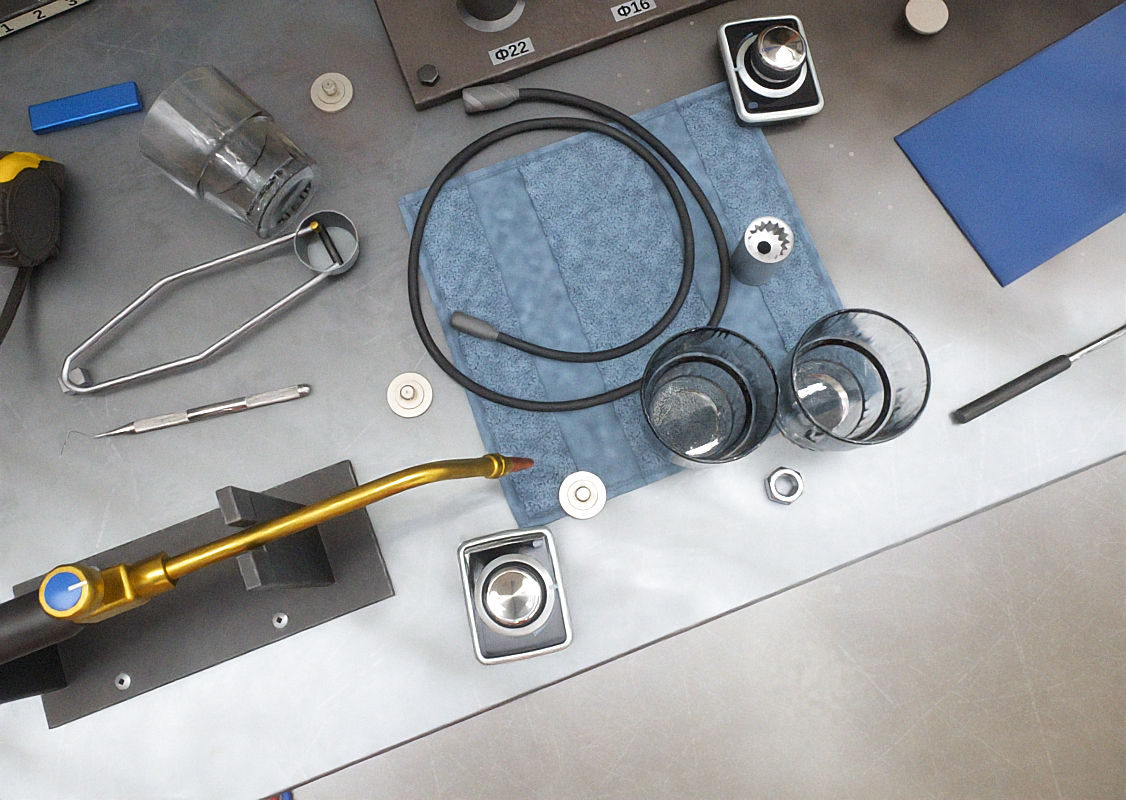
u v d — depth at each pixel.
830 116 0.640
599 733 1.316
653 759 1.308
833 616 1.346
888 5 0.657
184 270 0.605
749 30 0.630
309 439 0.597
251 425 0.599
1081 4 0.655
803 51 0.603
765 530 0.583
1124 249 0.619
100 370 0.608
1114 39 0.647
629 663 1.335
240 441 0.597
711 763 1.307
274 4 0.661
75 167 0.637
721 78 0.646
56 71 0.652
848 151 0.634
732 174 0.627
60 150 0.640
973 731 1.313
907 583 1.355
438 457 0.594
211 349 0.594
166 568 0.445
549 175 0.628
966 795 1.295
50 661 0.553
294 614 0.569
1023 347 0.606
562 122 0.632
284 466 0.594
